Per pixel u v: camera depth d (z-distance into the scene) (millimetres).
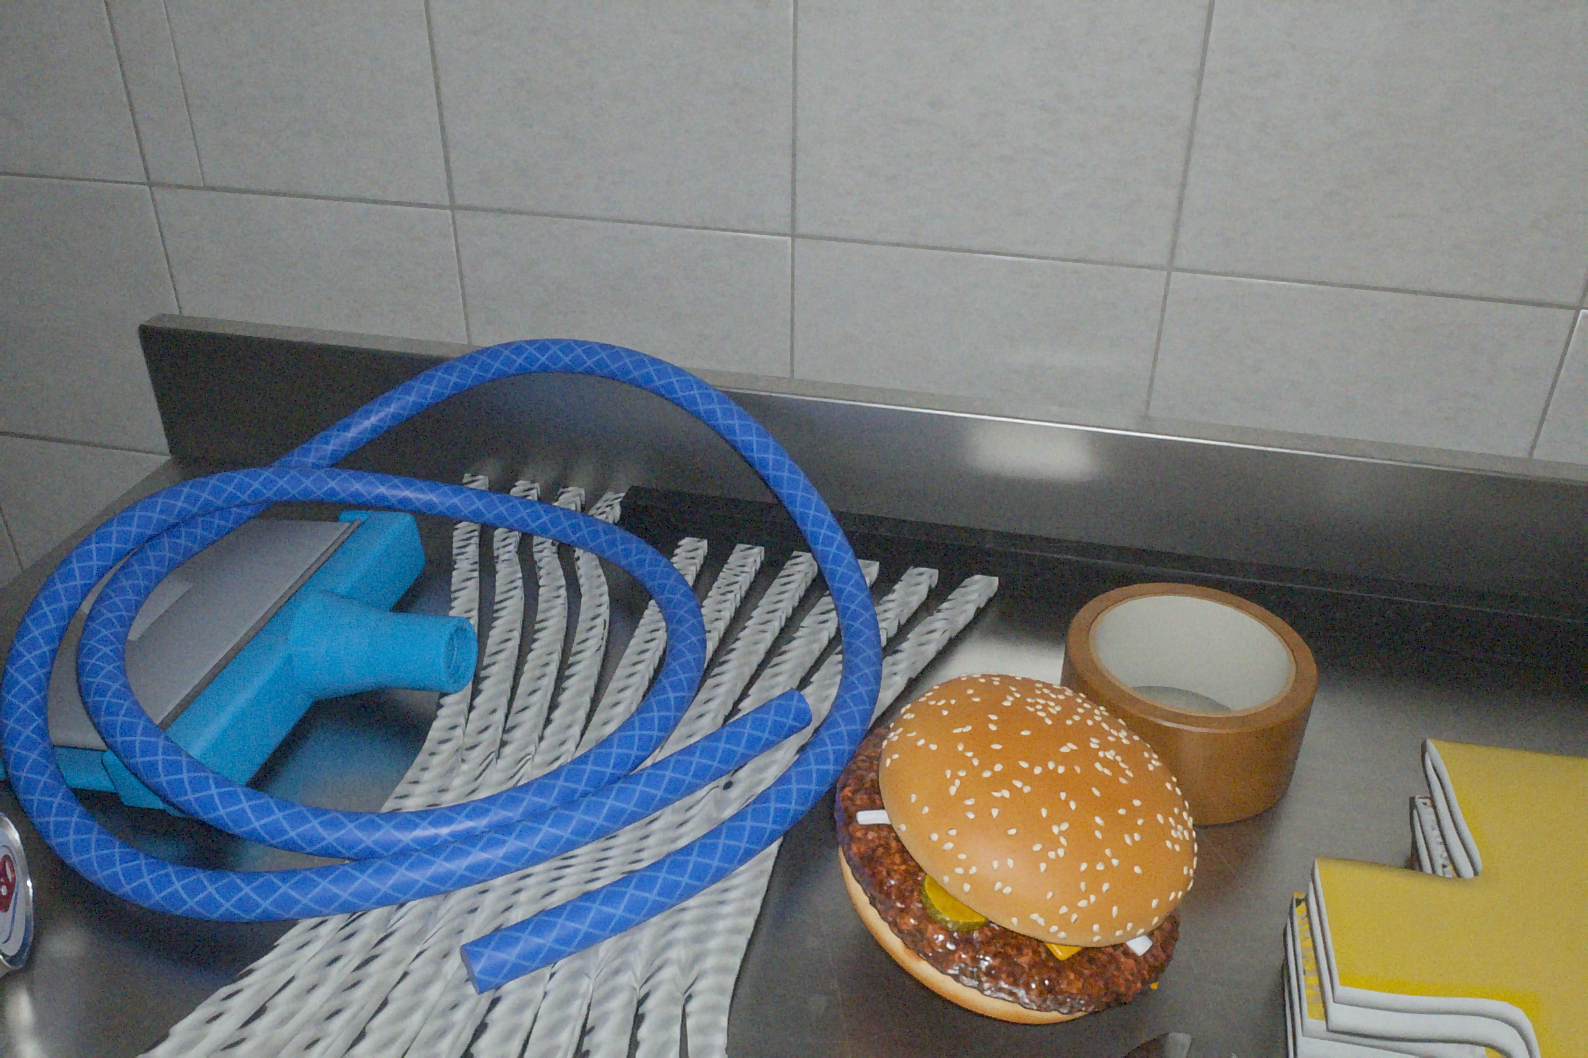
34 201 735
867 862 412
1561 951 379
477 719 541
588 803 476
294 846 458
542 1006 422
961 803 399
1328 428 637
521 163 659
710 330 683
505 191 668
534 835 465
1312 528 620
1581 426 608
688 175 642
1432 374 612
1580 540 593
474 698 552
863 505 668
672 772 492
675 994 426
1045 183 606
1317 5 543
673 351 695
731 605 611
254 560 607
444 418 697
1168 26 560
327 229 703
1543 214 564
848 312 661
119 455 820
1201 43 561
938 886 401
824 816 512
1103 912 390
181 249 730
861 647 556
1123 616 556
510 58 631
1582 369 595
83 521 857
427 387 660
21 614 619
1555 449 617
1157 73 571
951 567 636
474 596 615
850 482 663
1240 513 624
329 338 696
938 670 590
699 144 633
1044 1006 396
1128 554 617
